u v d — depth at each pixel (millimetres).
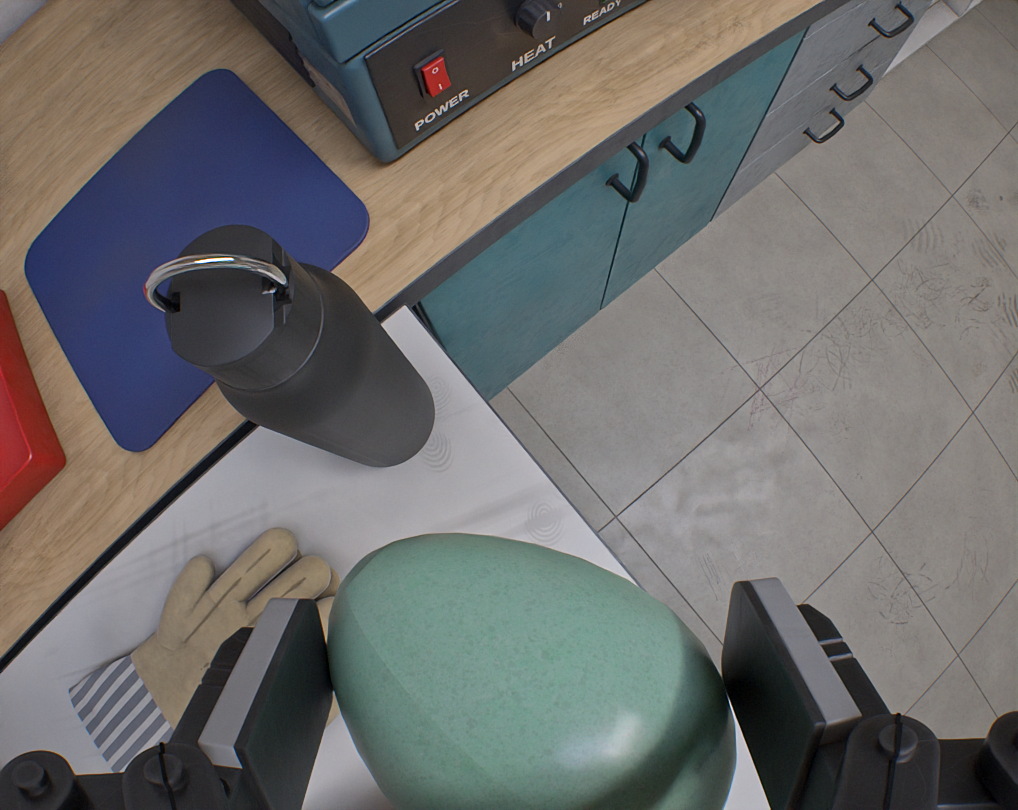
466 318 799
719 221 1431
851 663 84
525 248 738
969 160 1447
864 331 1376
